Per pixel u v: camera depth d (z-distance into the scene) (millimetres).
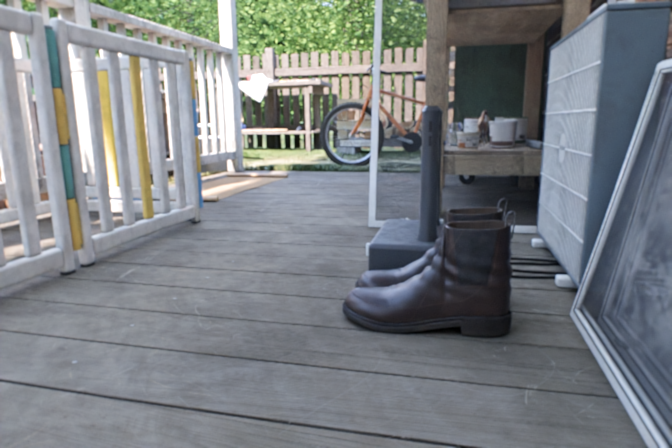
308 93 5210
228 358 736
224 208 2048
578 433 547
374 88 1620
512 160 1701
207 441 544
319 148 5726
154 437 552
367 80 5627
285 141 6018
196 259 1279
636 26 824
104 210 1277
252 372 694
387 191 2489
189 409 611
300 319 882
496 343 775
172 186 2801
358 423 573
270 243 1443
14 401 625
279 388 651
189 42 2876
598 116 868
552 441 534
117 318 893
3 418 588
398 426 566
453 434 550
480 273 776
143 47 1400
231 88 3447
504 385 652
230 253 1338
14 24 983
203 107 3101
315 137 5917
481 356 733
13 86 993
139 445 538
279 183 2874
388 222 1304
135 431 563
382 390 643
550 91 1308
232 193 2472
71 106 1143
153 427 570
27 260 1043
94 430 565
